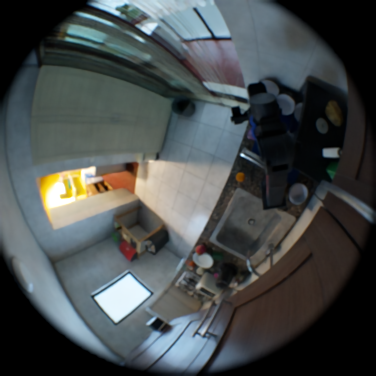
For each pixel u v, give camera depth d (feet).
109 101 3.392
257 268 2.508
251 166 2.401
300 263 0.414
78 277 4.074
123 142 4.758
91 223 6.125
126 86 3.583
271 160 0.637
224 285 2.392
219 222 3.000
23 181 2.129
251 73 1.803
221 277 2.607
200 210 6.713
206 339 0.490
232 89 4.563
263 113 0.629
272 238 2.294
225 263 3.034
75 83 2.081
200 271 3.476
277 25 0.383
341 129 0.696
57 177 10.853
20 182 1.993
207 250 3.352
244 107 4.508
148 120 5.318
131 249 6.837
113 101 3.517
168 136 6.980
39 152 1.993
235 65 4.191
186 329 1.022
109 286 4.737
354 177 0.207
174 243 8.323
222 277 2.590
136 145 5.427
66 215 5.231
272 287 0.515
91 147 3.630
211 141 5.735
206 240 3.311
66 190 9.924
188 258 3.830
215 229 3.091
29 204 2.493
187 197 7.016
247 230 3.162
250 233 3.120
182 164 6.813
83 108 2.750
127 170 9.698
